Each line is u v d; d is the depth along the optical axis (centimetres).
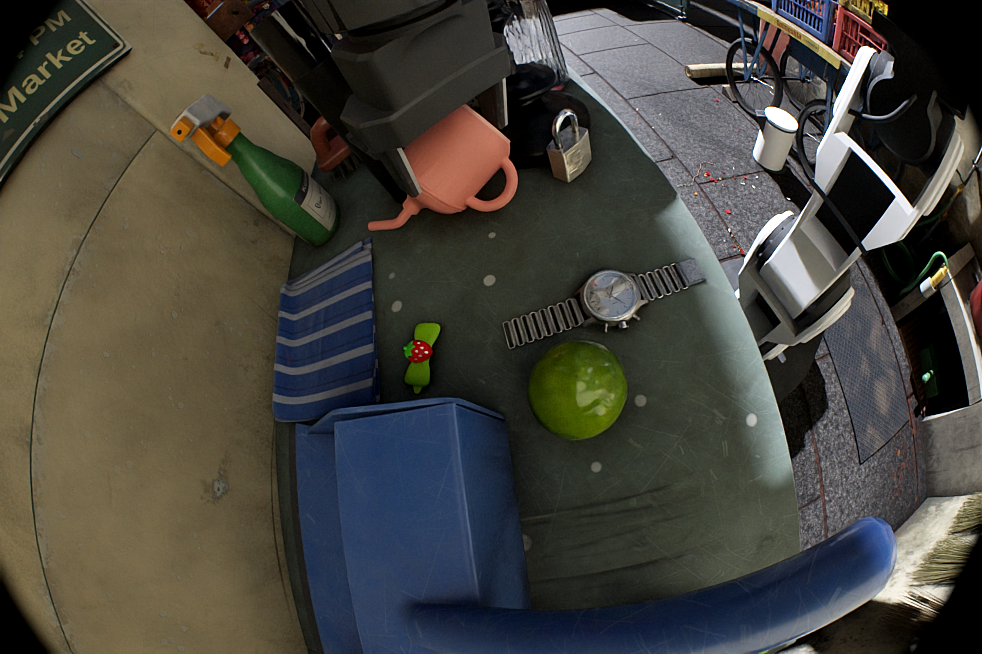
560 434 15.9
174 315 20.7
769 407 15.3
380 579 12.0
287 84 90.9
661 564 14.6
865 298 68.3
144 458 14.6
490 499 14.8
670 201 22.5
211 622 12.7
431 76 14.3
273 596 19.7
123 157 14.6
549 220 25.7
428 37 12.1
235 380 25.9
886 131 10.0
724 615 5.2
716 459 15.7
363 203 35.4
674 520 15.4
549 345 22.1
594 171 25.9
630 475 17.4
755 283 46.7
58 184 8.1
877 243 17.5
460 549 11.5
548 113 25.9
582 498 17.9
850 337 69.0
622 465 17.8
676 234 21.4
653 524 15.8
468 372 23.5
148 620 7.8
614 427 18.8
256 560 20.3
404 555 12.1
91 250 12.5
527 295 24.0
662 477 16.6
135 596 8.1
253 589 18.3
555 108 26.0
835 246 27.1
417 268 28.6
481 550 12.1
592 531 16.9
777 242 36.0
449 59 14.1
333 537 21.9
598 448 18.7
